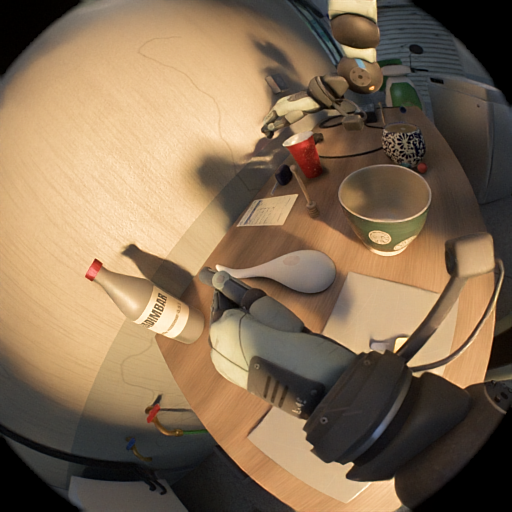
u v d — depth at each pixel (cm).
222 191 44.0
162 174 33.0
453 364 5.9
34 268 16.6
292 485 6.4
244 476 42.0
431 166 18.3
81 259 24.5
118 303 20.1
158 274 36.8
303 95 18.8
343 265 21.8
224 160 42.3
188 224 39.7
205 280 12.9
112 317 30.2
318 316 19.8
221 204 44.6
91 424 21.5
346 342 15.5
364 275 18.7
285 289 25.3
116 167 25.9
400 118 32.5
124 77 18.3
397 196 17.6
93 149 21.3
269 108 48.3
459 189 12.4
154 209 33.7
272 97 48.0
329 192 32.4
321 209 30.9
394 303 14.3
